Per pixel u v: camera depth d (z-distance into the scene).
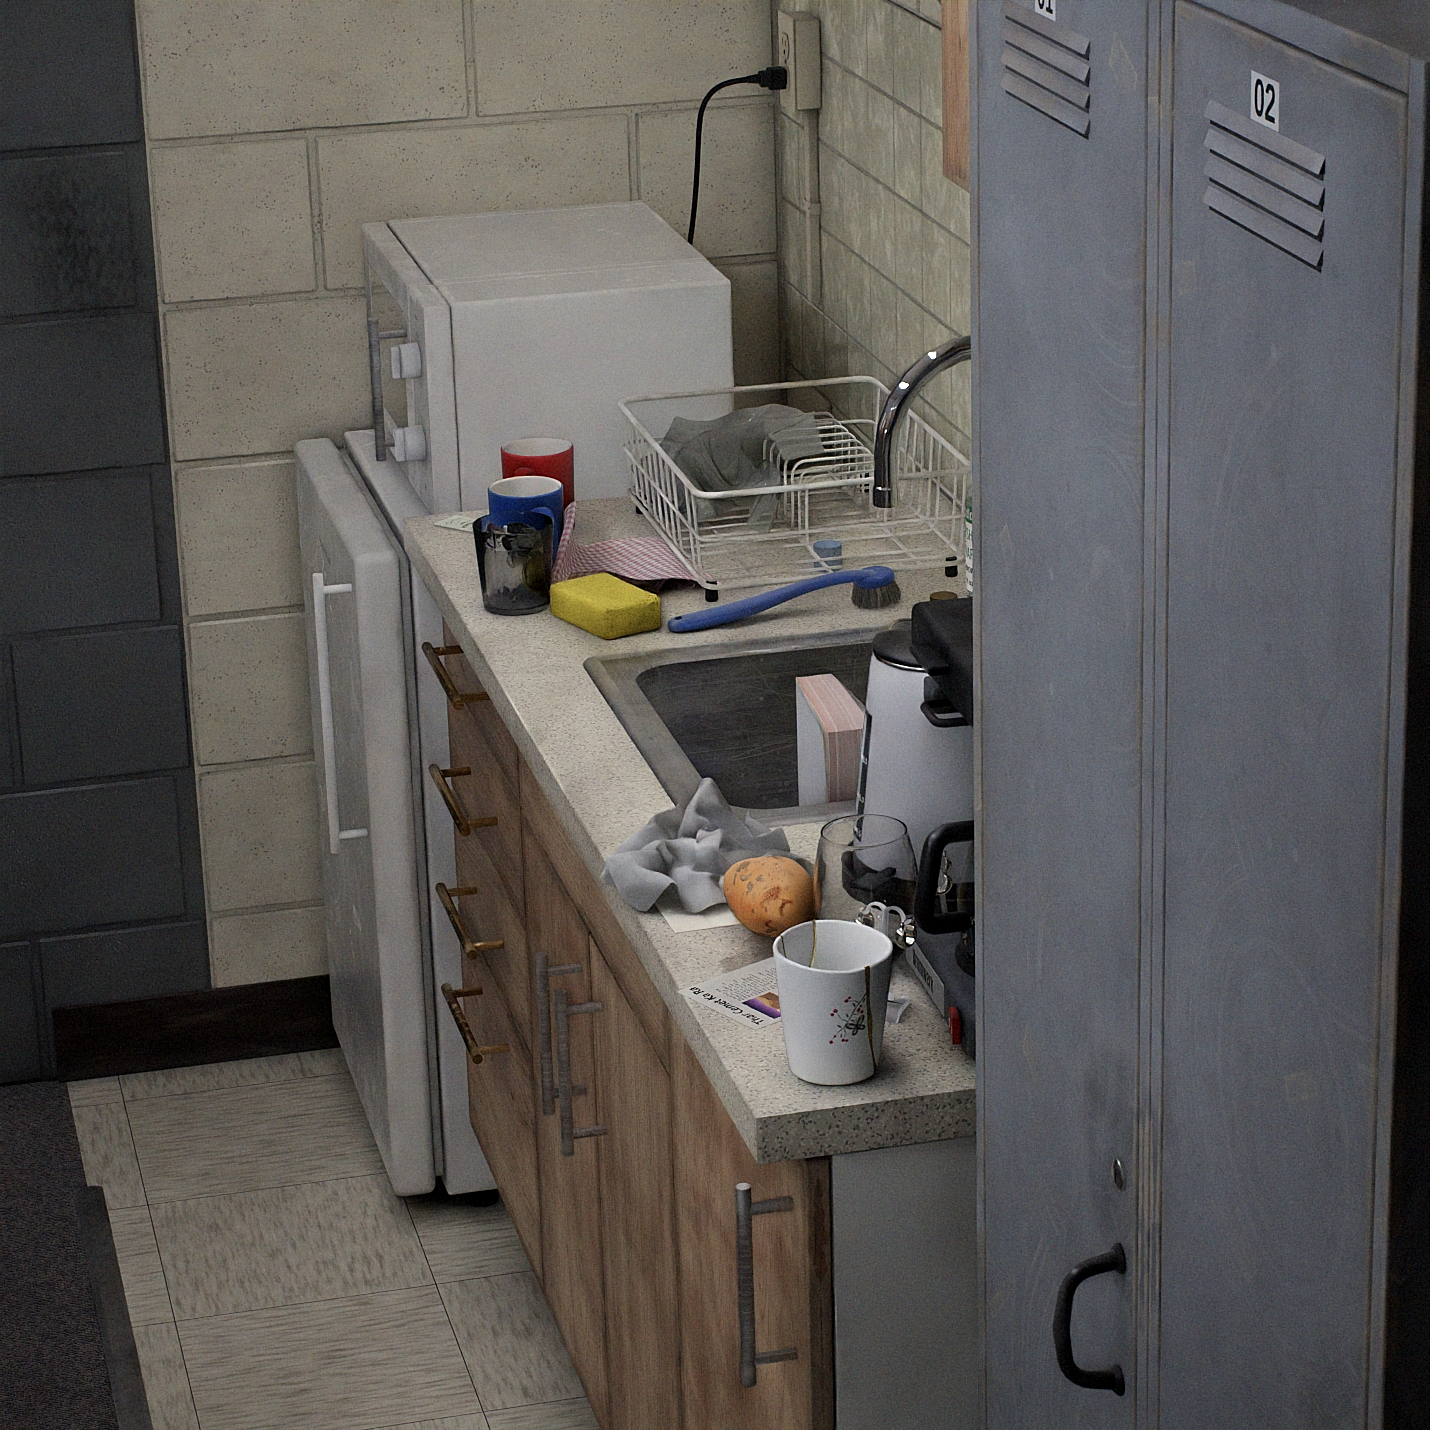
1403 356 1.904
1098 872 2.469
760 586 3.971
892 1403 2.941
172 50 4.671
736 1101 2.894
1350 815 2.036
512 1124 4.232
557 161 4.833
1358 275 1.949
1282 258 2.047
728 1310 3.193
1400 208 1.888
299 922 5.071
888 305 4.479
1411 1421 2.090
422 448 4.397
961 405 4.233
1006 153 2.498
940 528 4.208
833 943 2.922
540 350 4.357
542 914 3.892
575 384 4.380
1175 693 2.287
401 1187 4.613
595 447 4.409
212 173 4.730
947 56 3.106
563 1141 3.653
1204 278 2.166
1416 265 1.877
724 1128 3.132
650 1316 3.543
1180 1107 2.359
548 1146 4.009
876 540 4.173
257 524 4.885
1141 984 2.408
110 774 4.943
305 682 4.969
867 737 3.182
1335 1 2.009
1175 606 2.271
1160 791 2.333
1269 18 2.029
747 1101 2.861
